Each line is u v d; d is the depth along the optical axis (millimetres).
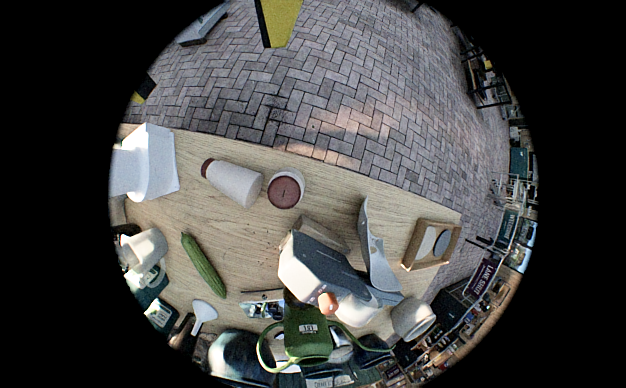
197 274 242
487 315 1862
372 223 309
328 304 112
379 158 1217
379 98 1123
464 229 1830
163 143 159
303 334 226
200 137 205
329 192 277
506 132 2222
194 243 218
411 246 338
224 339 222
